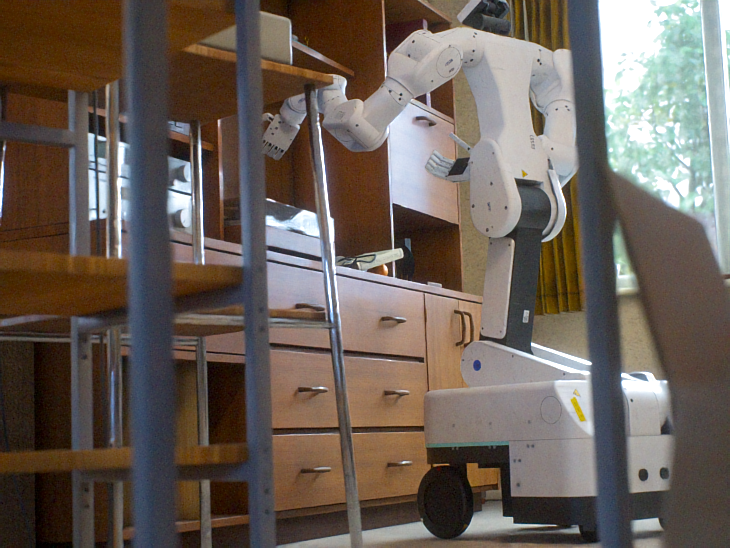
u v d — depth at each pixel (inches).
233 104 101.85
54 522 111.06
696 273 37.47
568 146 146.05
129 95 37.61
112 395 80.65
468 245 219.26
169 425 36.40
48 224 114.32
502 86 142.83
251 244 65.62
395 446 156.47
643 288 31.00
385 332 156.80
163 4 37.92
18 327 91.64
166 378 36.51
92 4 65.25
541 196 141.88
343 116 140.26
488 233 139.99
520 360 136.29
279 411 133.28
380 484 152.05
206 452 63.59
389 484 154.14
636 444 126.69
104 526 108.79
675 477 28.50
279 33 95.96
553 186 143.08
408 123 178.02
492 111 143.36
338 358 94.26
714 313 37.72
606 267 48.69
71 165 80.57
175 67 91.40
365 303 152.75
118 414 80.53
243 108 66.73
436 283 179.40
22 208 115.75
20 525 108.42
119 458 60.65
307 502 136.69
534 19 209.48
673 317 32.72
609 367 48.13
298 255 143.51
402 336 160.94
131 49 37.65
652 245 33.45
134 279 36.89
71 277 61.49
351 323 149.15
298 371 137.44
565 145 145.95
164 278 36.85
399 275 172.96
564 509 122.49
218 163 134.60
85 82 78.90
